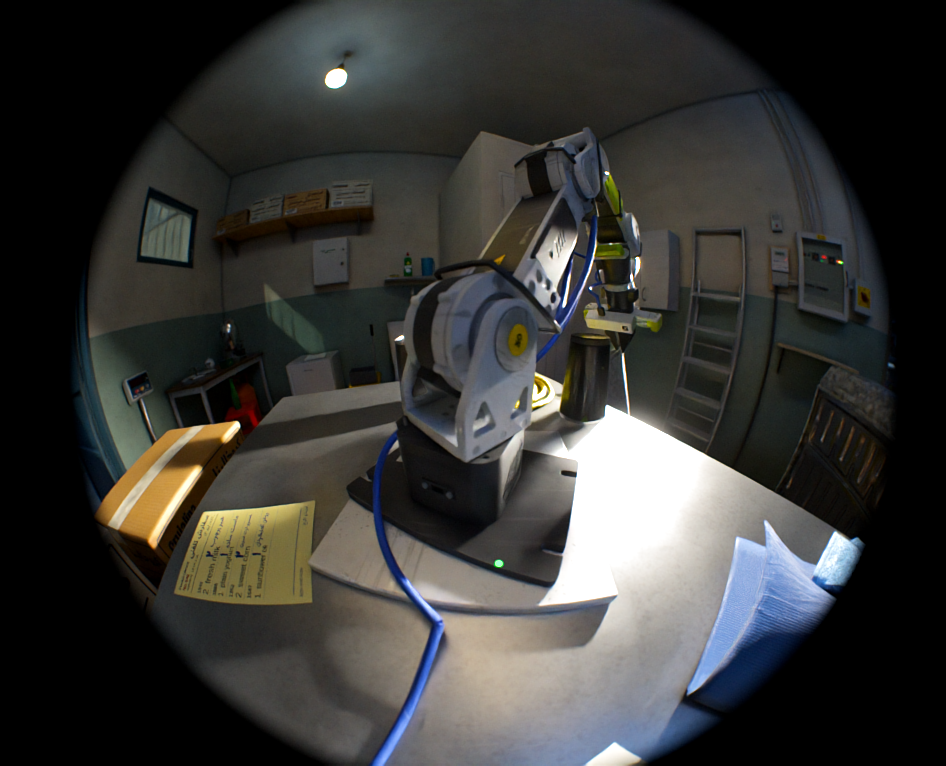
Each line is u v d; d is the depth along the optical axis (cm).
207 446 20.8
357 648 6.2
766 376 82.3
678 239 125.5
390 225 211.2
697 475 18.0
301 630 5.9
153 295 49.2
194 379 87.8
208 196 80.7
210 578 5.2
